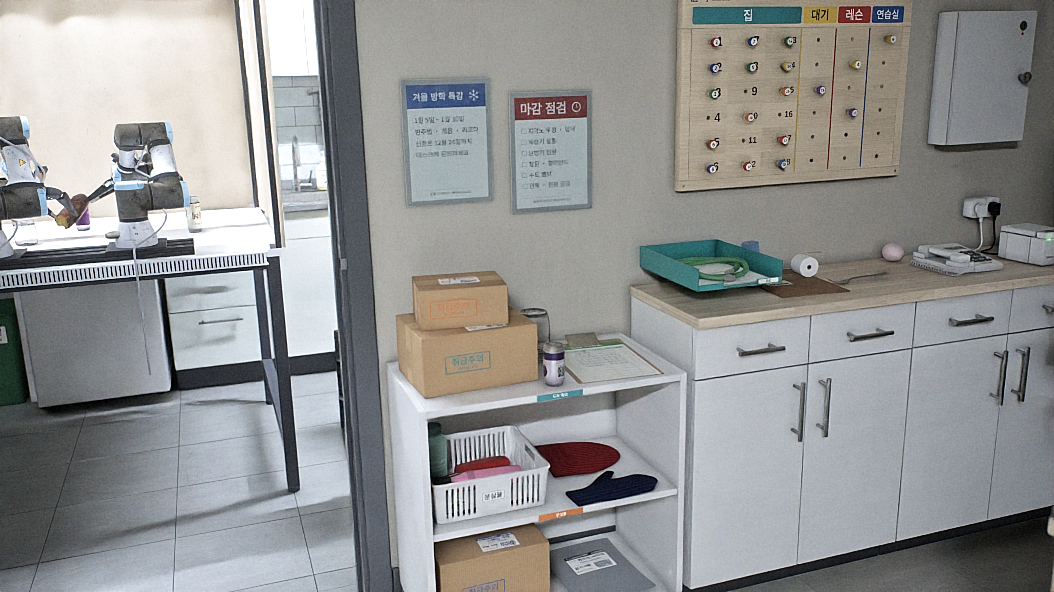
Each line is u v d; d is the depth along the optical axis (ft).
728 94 8.521
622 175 8.451
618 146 8.371
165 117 12.494
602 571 8.384
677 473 7.847
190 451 12.069
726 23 8.347
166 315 15.079
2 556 9.564
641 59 8.254
